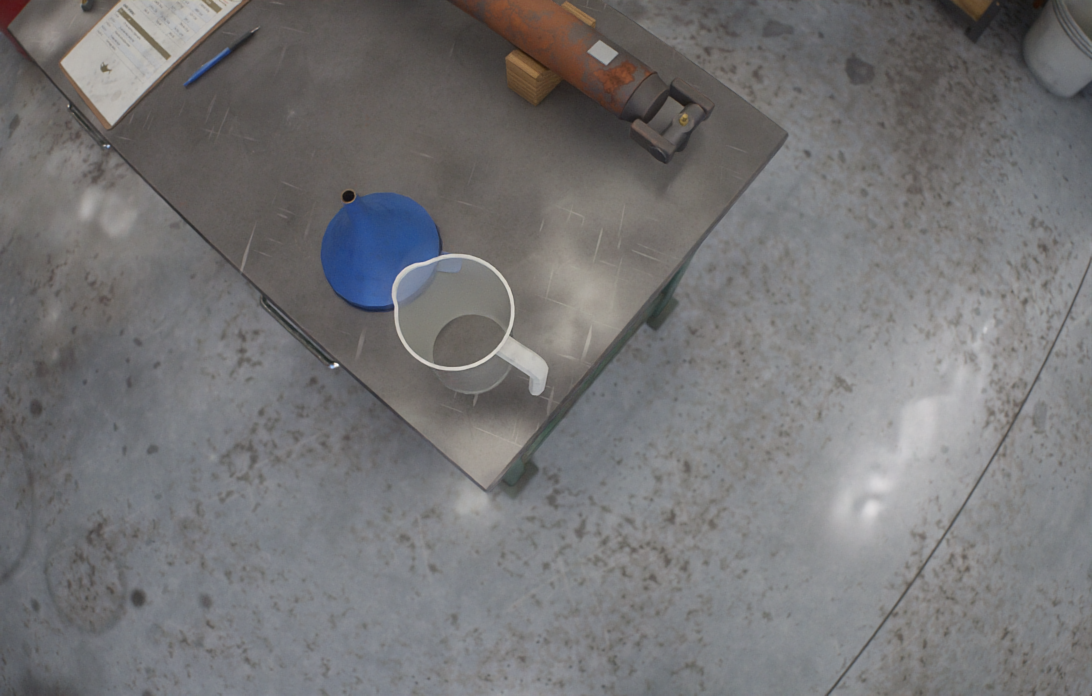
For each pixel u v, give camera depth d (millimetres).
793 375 1904
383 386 989
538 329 1002
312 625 1796
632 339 1921
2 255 1973
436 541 1834
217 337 1924
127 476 1858
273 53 1079
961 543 1823
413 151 1047
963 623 1784
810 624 1793
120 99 1066
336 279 977
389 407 986
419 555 1828
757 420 1884
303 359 1913
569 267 1017
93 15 1107
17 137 2048
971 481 1852
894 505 1844
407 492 1855
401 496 1853
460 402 986
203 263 1960
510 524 1842
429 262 809
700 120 960
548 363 994
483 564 1825
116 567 1814
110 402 1893
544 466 1866
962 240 1971
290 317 1006
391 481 1860
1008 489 1847
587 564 1825
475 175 1040
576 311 1006
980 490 1848
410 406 985
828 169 2004
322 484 1858
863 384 1899
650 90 938
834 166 2006
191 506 1846
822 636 1787
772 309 1934
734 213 1979
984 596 1796
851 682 1764
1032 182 2008
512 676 1776
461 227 1027
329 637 1791
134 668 1765
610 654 1785
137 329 1928
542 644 1790
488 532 1838
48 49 1098
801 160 2008
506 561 1826
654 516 1844
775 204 1985
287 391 1899
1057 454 1861
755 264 1955
